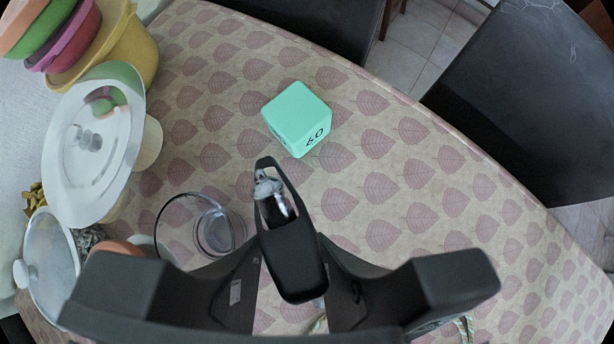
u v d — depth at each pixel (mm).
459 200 270
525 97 239
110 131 173
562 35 145
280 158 291
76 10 156
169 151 301
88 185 166
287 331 253
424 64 1117
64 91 195
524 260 247
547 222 254
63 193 167
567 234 245
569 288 228
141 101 170
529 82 219
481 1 990
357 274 70
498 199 266
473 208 267
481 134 357
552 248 245
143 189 294
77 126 155
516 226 258
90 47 196
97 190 166
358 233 271
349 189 281
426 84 1096
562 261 239
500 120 303
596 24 482
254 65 317
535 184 329
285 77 311
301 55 316
